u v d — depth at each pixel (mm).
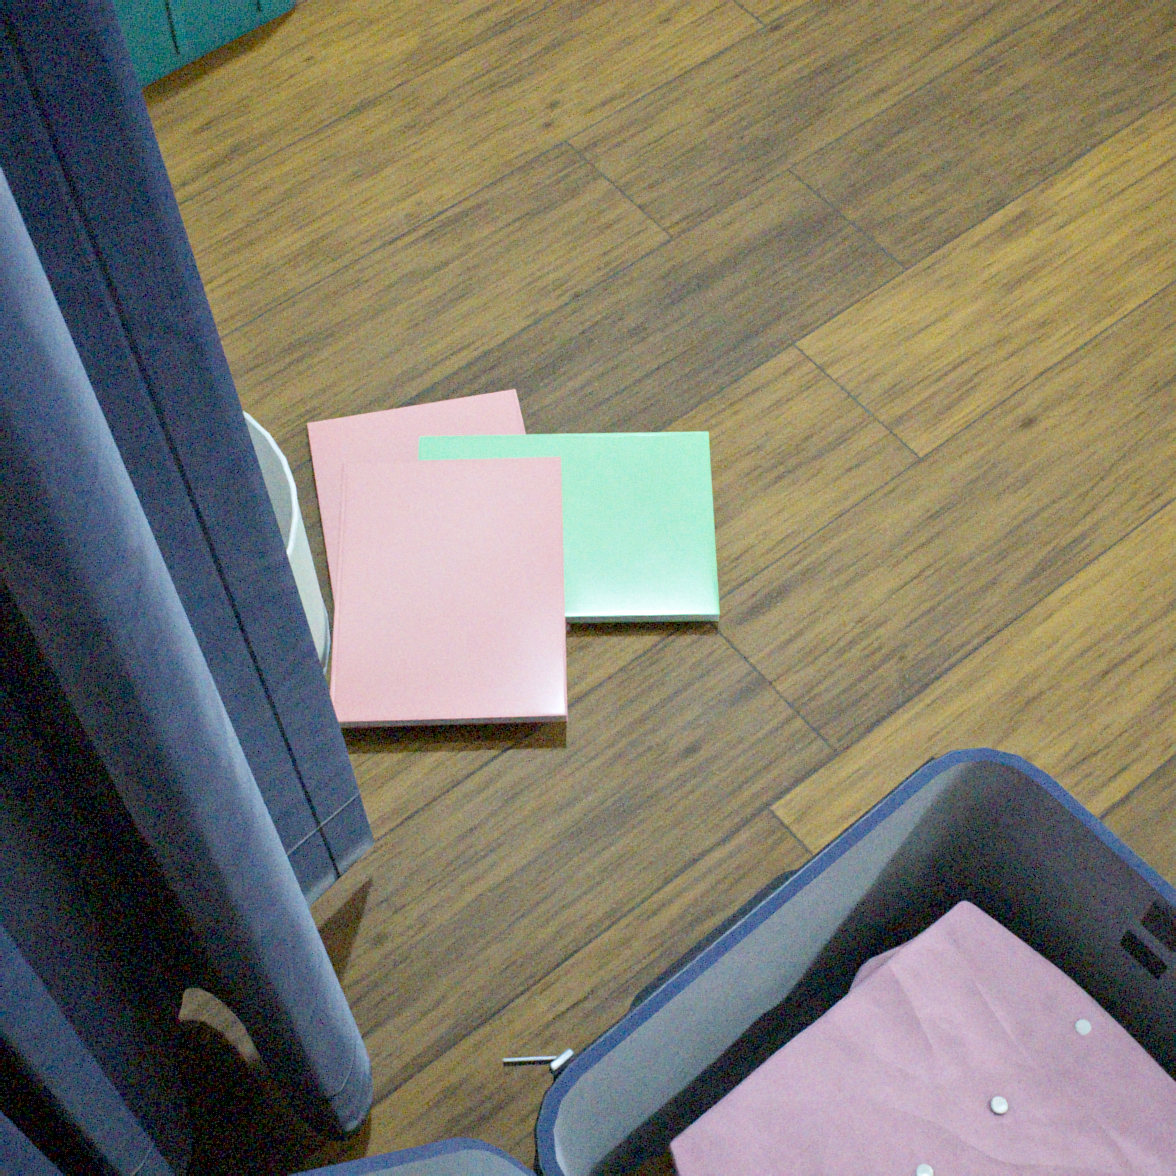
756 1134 1053
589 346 1508
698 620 1355
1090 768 1298
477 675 1310
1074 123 1642
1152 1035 1129
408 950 1229
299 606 946
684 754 1306
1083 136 1633
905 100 1659
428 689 1305
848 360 1498
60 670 673
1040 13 1720
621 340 1511
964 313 1524
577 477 1414
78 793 949
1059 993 1095
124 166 649
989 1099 1065
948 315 1523
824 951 1151
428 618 1336
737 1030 1130
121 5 1578
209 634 921
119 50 605
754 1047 1177
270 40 1708
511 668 1313
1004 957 1102
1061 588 1378
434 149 1630
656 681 1338
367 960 1225
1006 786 1106
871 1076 1071
